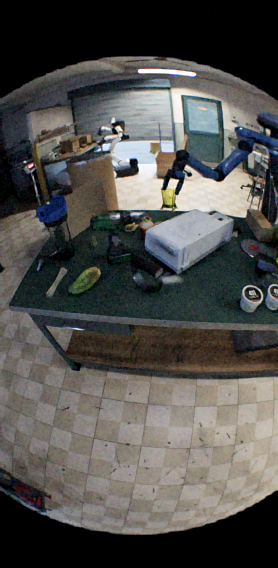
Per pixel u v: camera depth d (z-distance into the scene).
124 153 5.538
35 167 2.686
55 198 0.796
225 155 3.843
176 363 1.244
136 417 1.217
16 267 2.295
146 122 3.462
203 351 1.275
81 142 3.600
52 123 2.756
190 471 0.915
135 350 1.325
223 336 1.325
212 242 0.869
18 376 1.423
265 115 0.650
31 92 2.008
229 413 1.153
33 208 3.400
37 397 1.315
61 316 0.815
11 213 3.488
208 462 0.940
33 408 1.254
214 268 0.874
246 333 1.262
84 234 1.114
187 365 1.228
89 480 0.897
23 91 1.457
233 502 0.572
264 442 0.931
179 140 3.805
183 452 1.022
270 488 0.494
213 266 0.882
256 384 1.249
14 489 0.566
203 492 0.761
